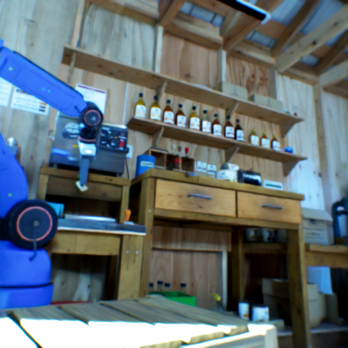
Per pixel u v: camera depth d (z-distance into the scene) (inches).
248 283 87.03
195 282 79.92
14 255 28.82
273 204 60.36
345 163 120.12
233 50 103.51
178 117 79.67
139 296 45.44
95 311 16.47
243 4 79.67
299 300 59.66
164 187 50.67
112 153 59.99
